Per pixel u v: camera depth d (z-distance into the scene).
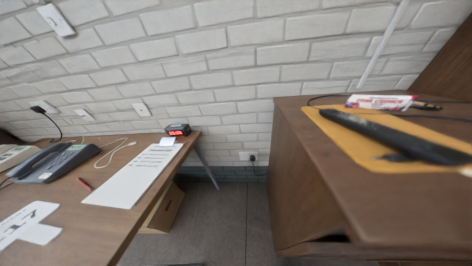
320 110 0.259
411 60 0.380
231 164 0.874
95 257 0.205
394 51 0.369
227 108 0.556
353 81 0.439
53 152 0.469
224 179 1.042
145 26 0.365
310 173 0.193
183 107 0.566
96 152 0.510
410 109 0.268
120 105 0.577
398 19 0.310
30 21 0.365
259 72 0.443
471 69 0.300
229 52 0.404
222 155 0.803
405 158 0.137
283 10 0.326
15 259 0.209
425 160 0.122
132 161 0.440
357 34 0.350
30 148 0.532
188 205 0.915
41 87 0.531
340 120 0.214
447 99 0.298
